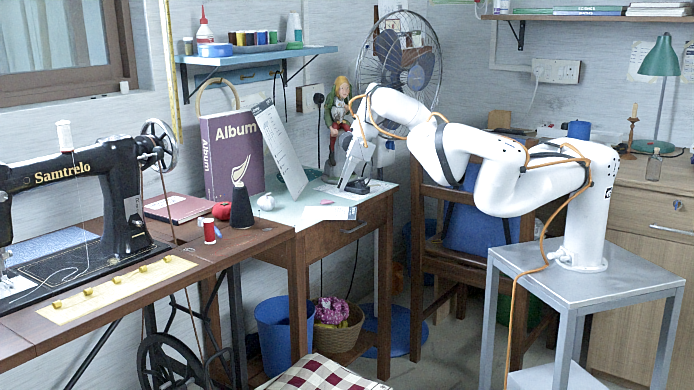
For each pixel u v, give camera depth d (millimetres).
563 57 2388
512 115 2577
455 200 1899
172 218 1458
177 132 1695
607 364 2026
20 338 970
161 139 1329
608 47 2280
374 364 2190
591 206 1433
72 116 1435
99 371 1627
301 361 1394
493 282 1635
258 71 1890
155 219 1489
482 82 2620
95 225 1456
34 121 1364
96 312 1049
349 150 1544
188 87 1698
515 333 1909
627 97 2285
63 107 1414
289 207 1690
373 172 2574
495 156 1246
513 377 1696
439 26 2673
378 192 1814
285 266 1592
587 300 1343
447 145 1277
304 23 2028
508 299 2378
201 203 1564
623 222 1874
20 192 1097
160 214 1486
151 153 1300
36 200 1401
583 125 2111
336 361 1935
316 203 1722
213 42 1659
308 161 2199
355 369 2162
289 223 1570
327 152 2283
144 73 1619
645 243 1851
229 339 2026
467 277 1972
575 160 1247
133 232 1288
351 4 2238
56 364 1519
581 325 1798
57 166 1140
